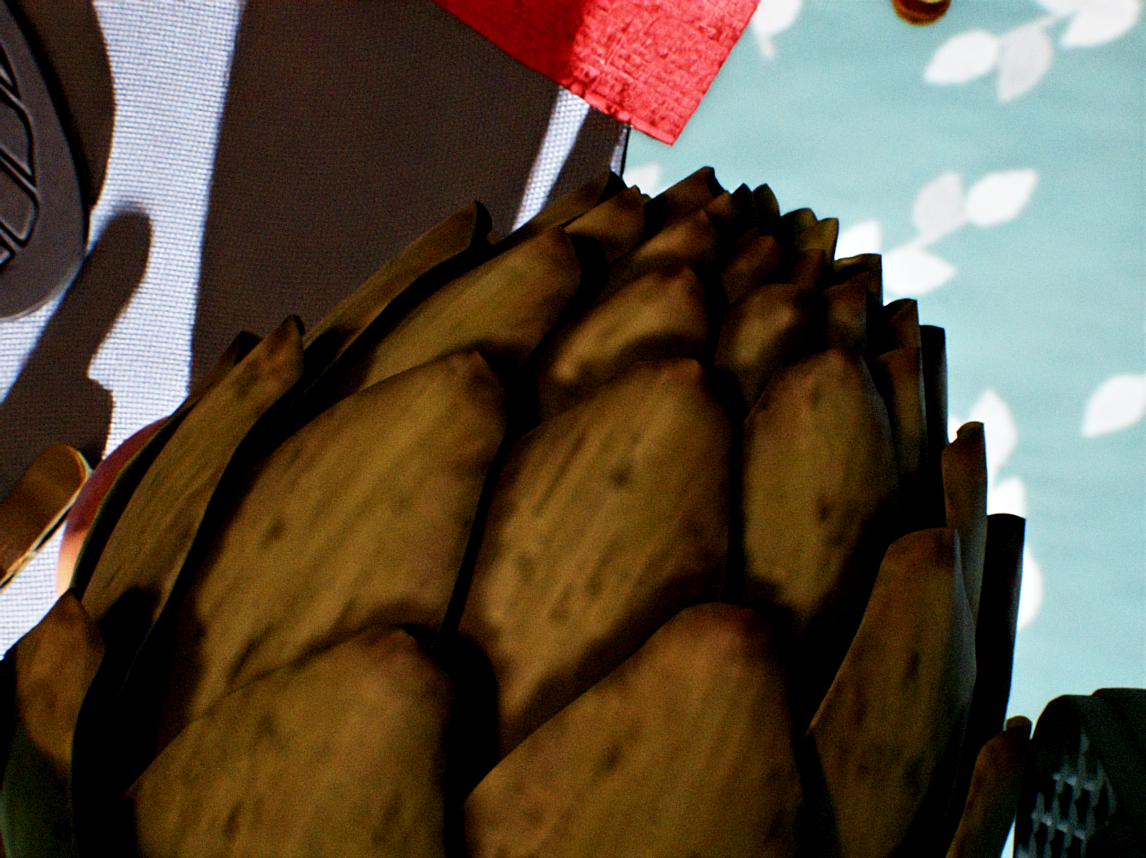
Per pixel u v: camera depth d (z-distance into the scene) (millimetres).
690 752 134
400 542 139
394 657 132
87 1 545
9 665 151
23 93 540
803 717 145
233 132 541
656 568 137
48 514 536
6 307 543
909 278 517
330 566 141
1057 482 513
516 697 138
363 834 133
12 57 540
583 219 156
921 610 144
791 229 168
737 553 141
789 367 144
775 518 141
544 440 140
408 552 138
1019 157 513
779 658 136
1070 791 146
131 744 152
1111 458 511
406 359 150
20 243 543
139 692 152
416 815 132
